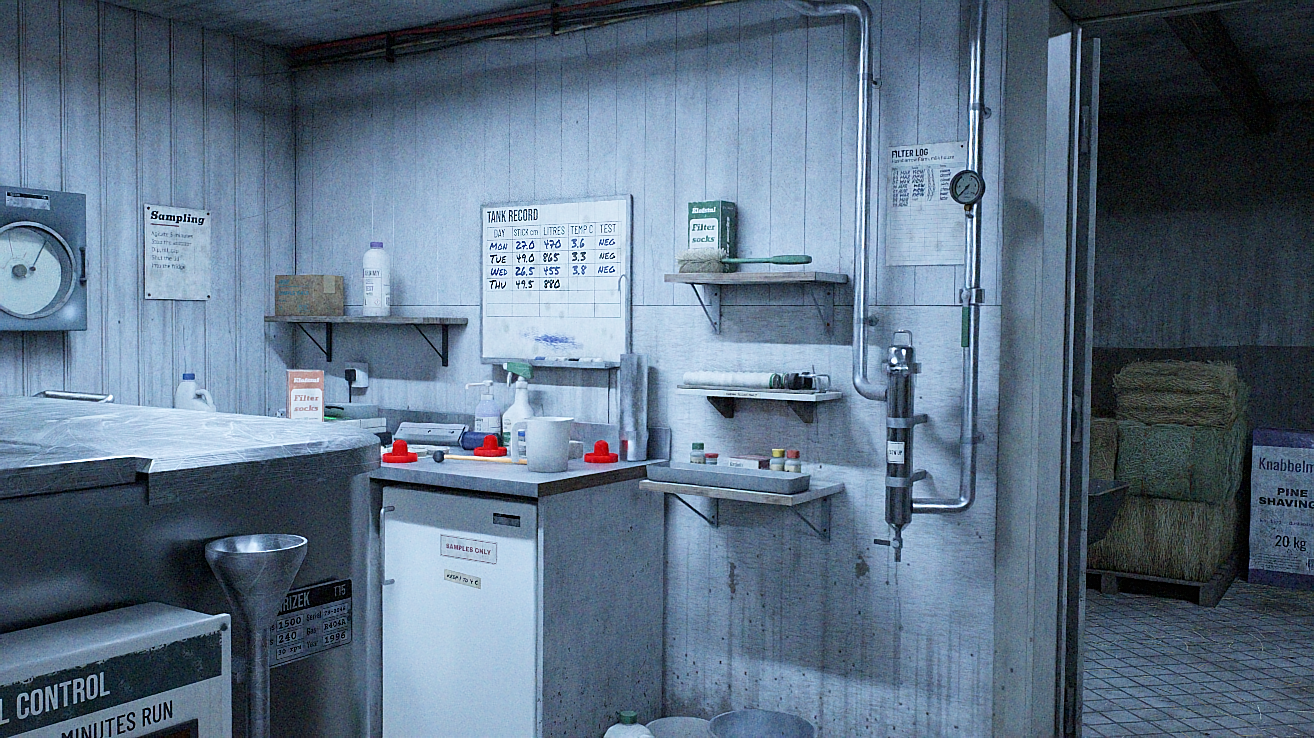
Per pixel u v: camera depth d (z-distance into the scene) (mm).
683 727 3177
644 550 3161
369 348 3919
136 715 1030
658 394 3273
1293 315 5887
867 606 2938
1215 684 4125
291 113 4087
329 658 1397
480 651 2931
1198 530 5286
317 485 1370
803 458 3026
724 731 2972
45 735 961
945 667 2829
